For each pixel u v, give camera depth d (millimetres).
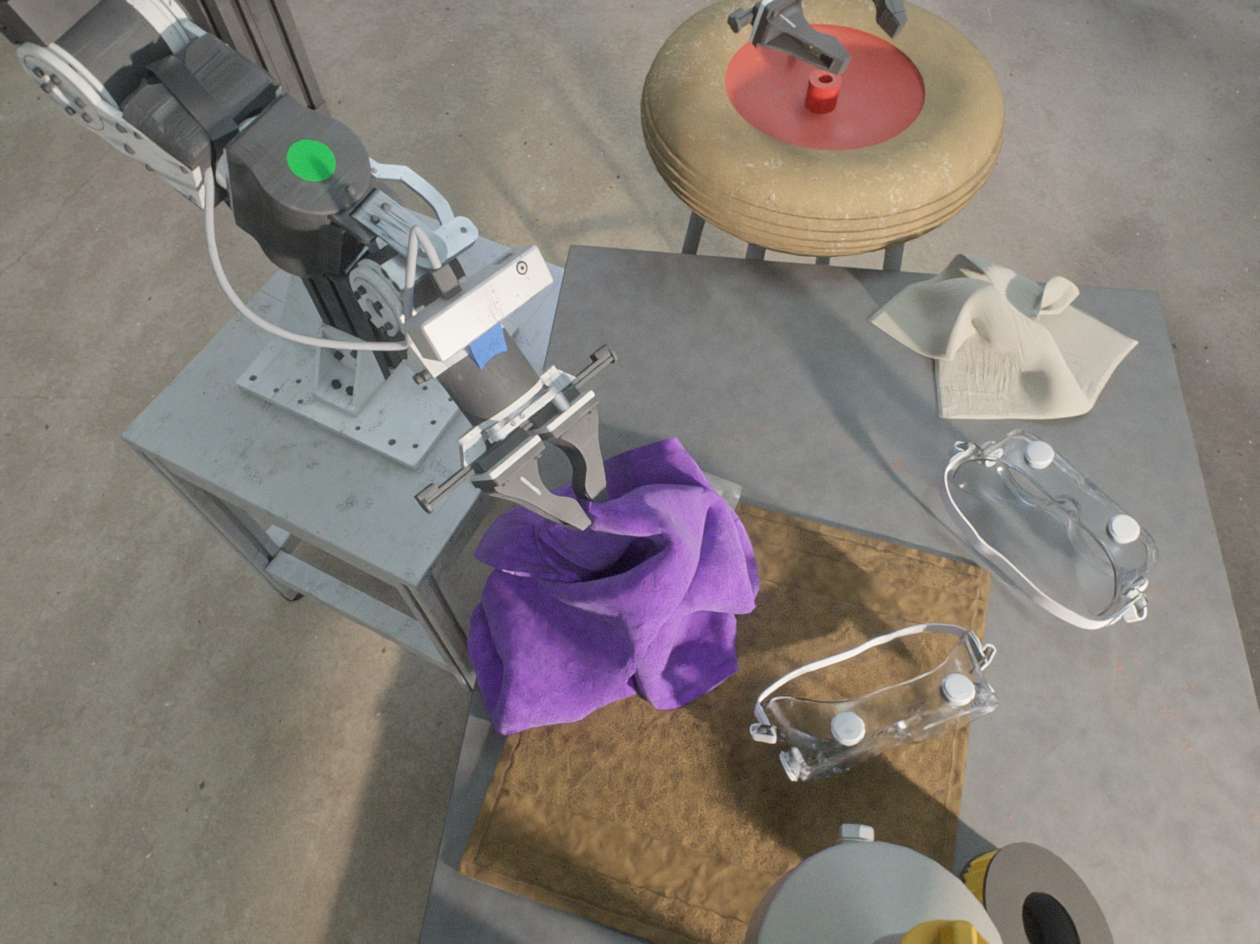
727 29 927
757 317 840
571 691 617
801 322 836
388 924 1131
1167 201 1787
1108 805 612
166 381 1578
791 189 809
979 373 801
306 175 486
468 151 1884
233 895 1150
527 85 1996
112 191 1831
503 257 507
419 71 2025
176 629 1338
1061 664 664
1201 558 707
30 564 1396
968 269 846
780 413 783
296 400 964
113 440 1514
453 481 547
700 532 621
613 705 647
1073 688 655
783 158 821
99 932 1129
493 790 617
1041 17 2109
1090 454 758
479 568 1385
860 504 735
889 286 858
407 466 929
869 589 692
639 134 1907
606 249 887
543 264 507
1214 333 1612
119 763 1237
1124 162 1848
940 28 923
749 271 870
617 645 605
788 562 705
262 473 928
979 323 789
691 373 807
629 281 865
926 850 595
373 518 899
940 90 879
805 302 849
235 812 1202
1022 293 807
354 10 2149
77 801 1211
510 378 543
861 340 825
